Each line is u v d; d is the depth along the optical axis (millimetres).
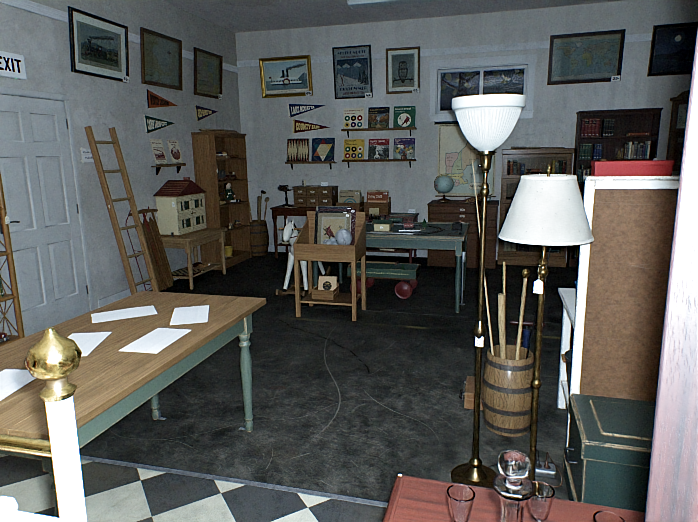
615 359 2507
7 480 2647
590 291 2476
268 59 7850
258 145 8241
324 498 2455
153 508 2411
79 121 5115
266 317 5132
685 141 325
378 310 5303
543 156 6917
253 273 7000
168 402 3420
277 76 7909
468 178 7491
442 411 3246
